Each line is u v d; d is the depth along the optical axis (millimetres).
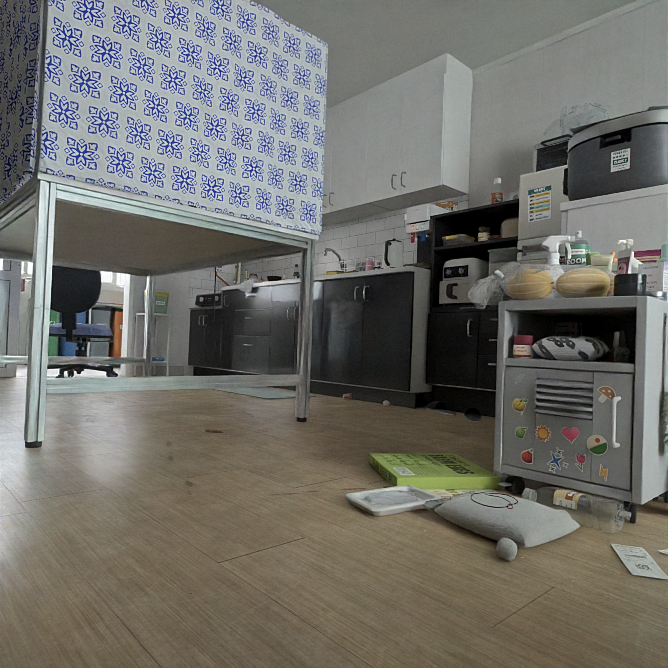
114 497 1191
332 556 907
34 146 1666
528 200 2630
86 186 1761
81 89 1740
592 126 1583
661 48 2680
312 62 2411
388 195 3618
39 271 1676
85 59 1747
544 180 2573
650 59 2716
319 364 3711
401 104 3563
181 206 1998
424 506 1184
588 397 1202
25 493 1195
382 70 3566
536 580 842
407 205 3838
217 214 2105
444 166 3313
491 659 622
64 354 5896
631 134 1495
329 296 3662
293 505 1183
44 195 1683
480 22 3003
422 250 3399
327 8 2930
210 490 1275
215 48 2078
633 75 2775
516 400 1327
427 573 853
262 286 4300
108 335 4227
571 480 1214
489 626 697
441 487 1356
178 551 903
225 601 736
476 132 3488
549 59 3128
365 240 4215
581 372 1210
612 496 1147
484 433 2308
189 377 2039
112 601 724
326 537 995
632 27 2788
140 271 3763
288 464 1578
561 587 821
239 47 2154
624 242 1394
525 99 3233
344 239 4403
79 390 1763
